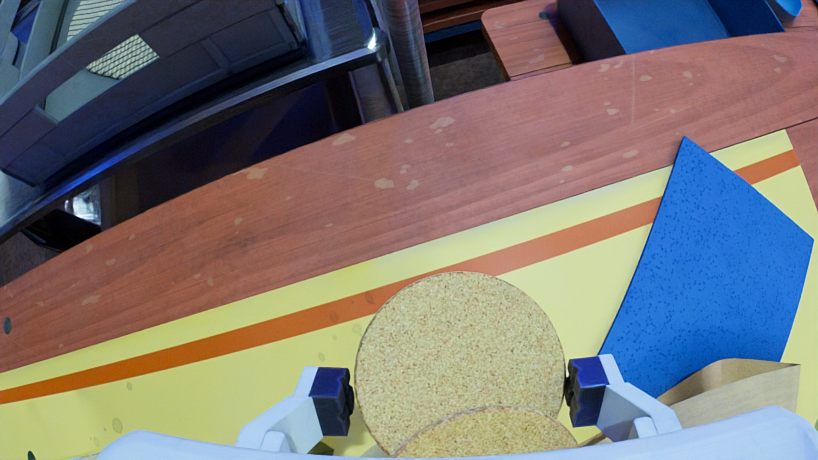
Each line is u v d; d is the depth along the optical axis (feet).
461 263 0.863
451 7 3.162
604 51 1.665
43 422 0.898
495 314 0.503
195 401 0.865
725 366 0.695
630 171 0.861
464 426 0.425
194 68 0.958
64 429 0.886
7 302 0.996
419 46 1.031
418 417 0.466
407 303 0.506
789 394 0.623
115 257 0.962
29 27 1.346
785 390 0.625
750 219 0.795
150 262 0.946
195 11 0.784
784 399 0.619
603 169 0.869
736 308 0.762
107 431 0.872
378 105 2.158
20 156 0.917
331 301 0.876
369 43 0.992
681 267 0.797
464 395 0.474
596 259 0.833
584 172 0.872
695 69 0.891
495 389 0.477
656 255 0.809
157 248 0.950
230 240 0.930
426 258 0.871
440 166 0.909
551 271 0.840
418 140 0.926
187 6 0.764
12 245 4.084
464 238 0.872
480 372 0.483
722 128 0.854
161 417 0.865
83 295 0.955
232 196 0.951
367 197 0.913
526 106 0.915
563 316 0.820
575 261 0.838
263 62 1.058
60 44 1.200
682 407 0.658
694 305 0.778
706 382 0.668
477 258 0.861
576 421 0.441
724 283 0.777
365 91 2.183
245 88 1.008
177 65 0.922
